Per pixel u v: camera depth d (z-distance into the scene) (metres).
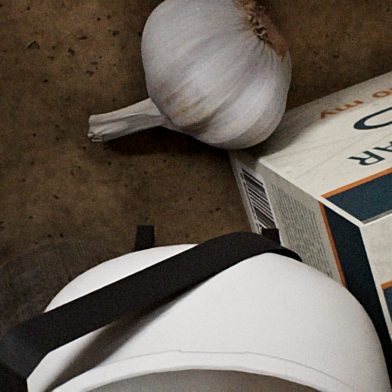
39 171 0.351
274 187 0.313
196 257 0.195
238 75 0.299
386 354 0.260
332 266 0.280
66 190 0.355
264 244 0.206
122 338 0.179
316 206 0.273
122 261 0.201
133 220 0.363
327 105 0.356
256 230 0.366
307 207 0.283
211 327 0.178
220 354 0.153
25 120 0.345
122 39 0.347
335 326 0.188
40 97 0.345
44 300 0.302
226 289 0.188
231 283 0.189
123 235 0.364
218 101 0.300
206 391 0.146
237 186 0.370
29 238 0.355
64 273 0.323
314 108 0.357
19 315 0.300
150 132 0.357
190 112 0.304
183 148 0.361
